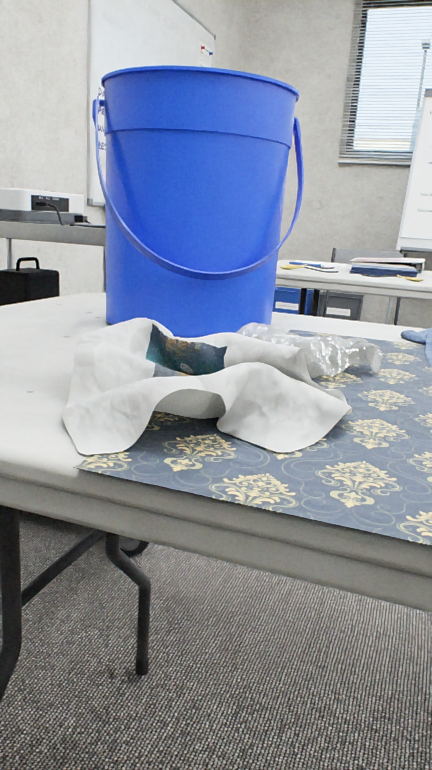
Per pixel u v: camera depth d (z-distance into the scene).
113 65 2.802
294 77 4.386
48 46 2.372
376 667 1.289
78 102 2.611
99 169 0.760
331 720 1.143
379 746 1.092
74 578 1.534
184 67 0.694
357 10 4.153
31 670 1.219
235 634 1.364
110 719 1.114
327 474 0.386
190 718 1.127
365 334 0.916
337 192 4.462
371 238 4.452
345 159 4.392
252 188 0.758
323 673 1.262
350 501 0.350
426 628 1.427
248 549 0.353
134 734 1.085
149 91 0.716
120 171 0.770
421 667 1.298
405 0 4.008
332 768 1.042
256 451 0.417
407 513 0.340
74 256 2.754
